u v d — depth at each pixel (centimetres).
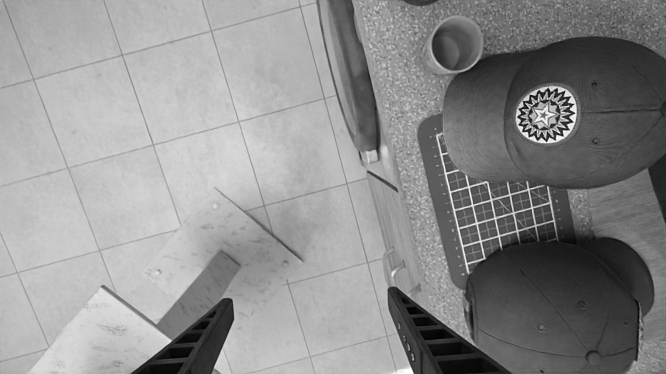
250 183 136.9
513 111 38.7
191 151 134.3
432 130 45.5
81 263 139.1
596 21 44.6
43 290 140.1
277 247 139.8
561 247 43.5
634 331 37.6
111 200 135.9
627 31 44.9
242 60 130.1
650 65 34.1
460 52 43.9
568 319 37.4
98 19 126.3
